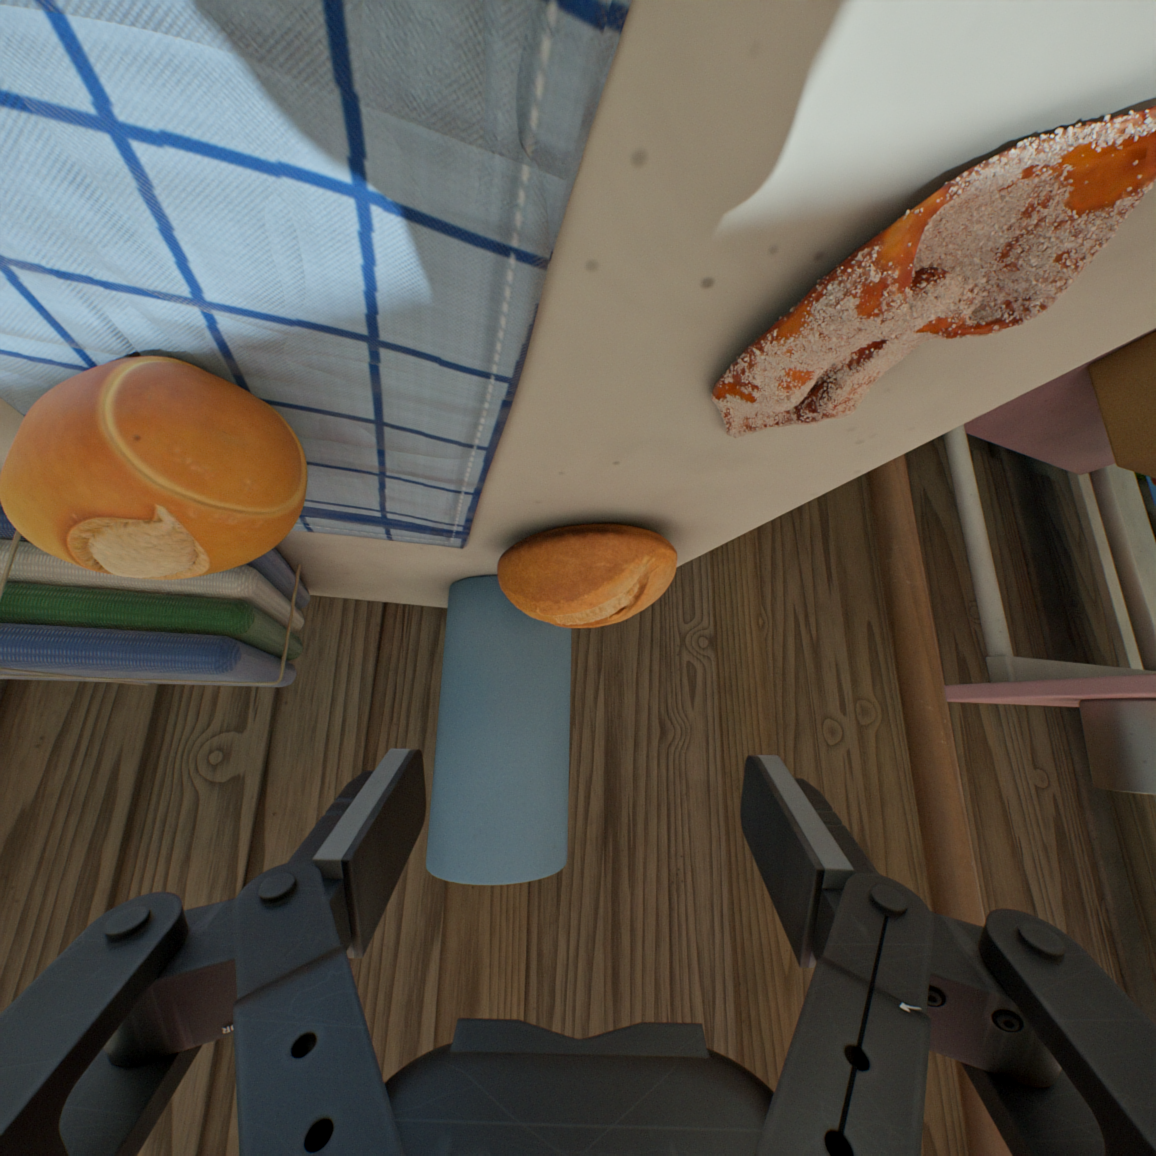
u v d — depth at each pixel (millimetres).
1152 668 866
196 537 158
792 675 828
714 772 722
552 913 594
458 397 171
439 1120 51
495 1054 57
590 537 269
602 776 651
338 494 249
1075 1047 57
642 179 105
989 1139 381
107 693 477
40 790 447
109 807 457
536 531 302
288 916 72
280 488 164
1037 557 1216
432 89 88
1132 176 94
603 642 698
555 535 278
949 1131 737
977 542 730
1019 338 146
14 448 155
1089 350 151
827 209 110
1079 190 99
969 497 748
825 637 881
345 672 562
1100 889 1020
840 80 88
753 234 116
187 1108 432
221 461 145
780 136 97
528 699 371
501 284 126
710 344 150
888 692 906
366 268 123
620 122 95
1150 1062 56
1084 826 1050
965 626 1047
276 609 342
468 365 155
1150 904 1080
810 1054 52
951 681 983
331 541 323
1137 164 93
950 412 181
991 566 718
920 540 1056
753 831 114
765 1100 53
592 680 679
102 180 104
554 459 218
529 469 227
